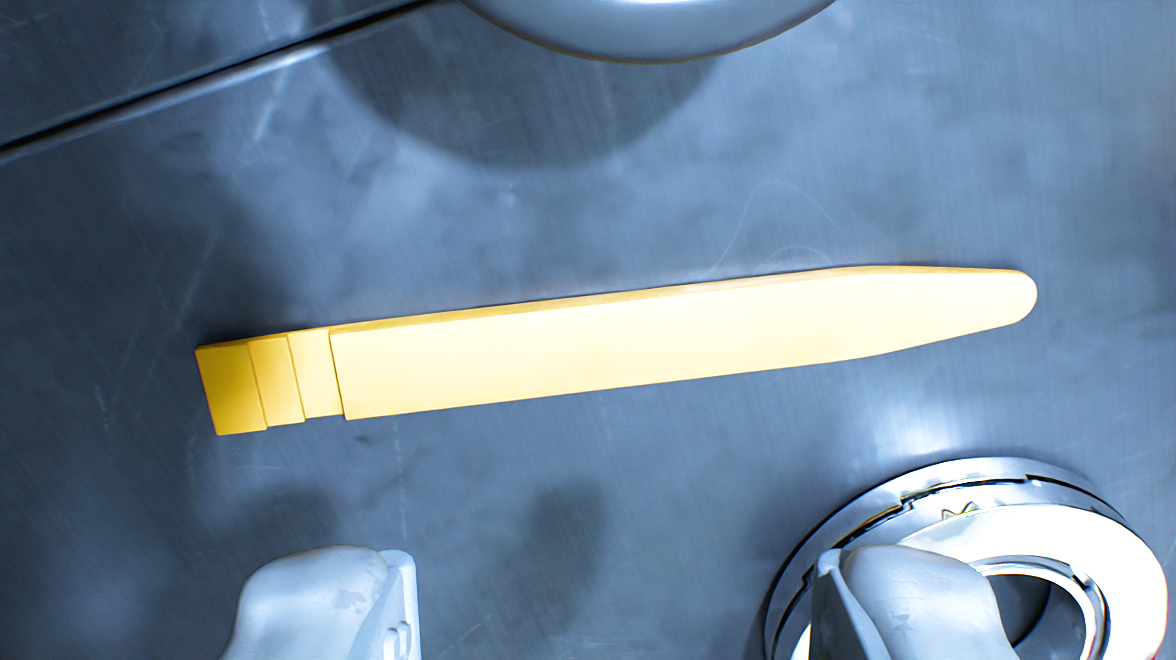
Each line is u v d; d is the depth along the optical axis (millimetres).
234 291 162
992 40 158
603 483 187
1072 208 174
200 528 181
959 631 81
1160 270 182
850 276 170
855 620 84
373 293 165
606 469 186
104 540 180
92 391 166
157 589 186
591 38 105
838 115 161
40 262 156
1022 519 184
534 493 187
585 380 173
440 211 160
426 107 152
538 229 163
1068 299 182
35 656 189
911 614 83
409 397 170
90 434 170
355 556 91
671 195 163
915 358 184
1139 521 209
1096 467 201
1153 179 173
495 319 165
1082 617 199
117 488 175
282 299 163
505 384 171
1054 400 192
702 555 198
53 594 184
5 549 178
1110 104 166
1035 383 189
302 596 85
